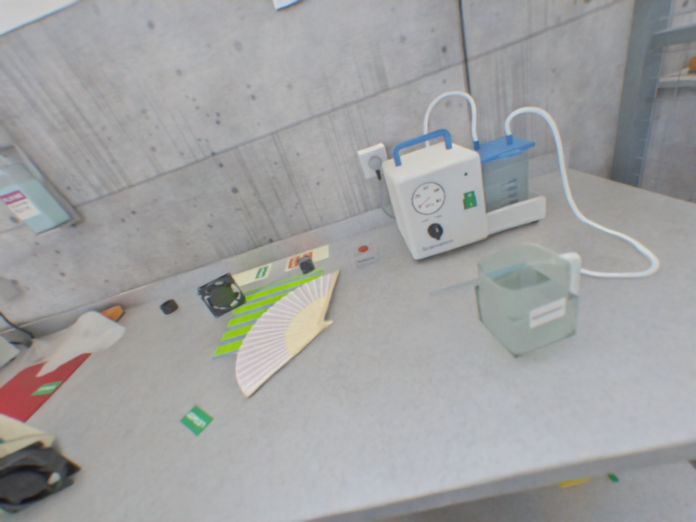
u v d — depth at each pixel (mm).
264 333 672
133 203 922
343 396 473
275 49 751
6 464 452
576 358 404
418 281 662
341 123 841
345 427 428
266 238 1001
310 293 741
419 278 670
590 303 470
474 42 763
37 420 681
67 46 732
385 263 770
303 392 505
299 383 525
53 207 874
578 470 321
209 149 858
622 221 611
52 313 1105
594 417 341
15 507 485
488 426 368
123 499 445
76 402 690
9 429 514
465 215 663
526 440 343
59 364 866
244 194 926
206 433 497
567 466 316
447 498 338
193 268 1042
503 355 443
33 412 706
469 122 857
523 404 376
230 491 403
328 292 706
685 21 767
